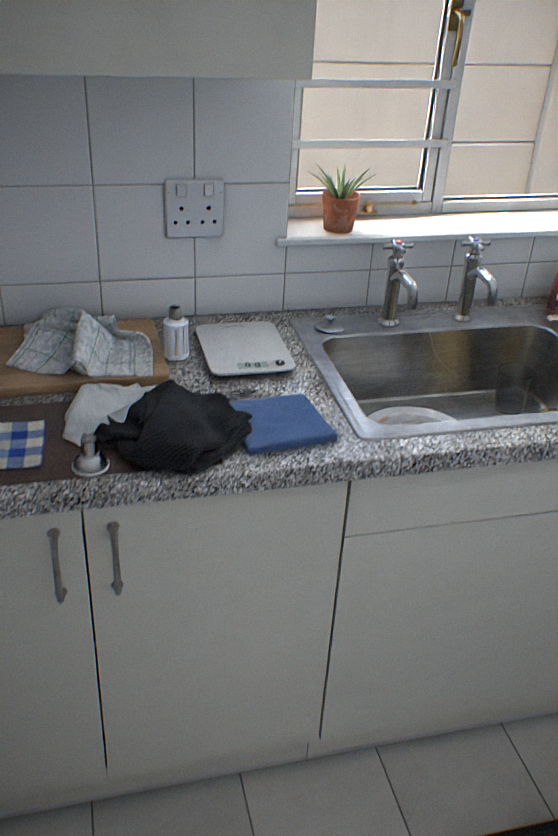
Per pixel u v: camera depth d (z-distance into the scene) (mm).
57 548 1271
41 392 1454
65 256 1641
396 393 1831
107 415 1377
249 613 1497
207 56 1207
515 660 1775
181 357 1594
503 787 1854
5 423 1355
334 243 1757
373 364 1781
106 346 1538
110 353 1549
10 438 1325
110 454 1308
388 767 1880
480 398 1858
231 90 1550
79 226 1616
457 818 1784
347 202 1731
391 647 1649
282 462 1318
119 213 1622
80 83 1480
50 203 1579
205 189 1625
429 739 1951
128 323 1679
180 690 1562
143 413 1340
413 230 1822
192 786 1814
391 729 1910
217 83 1537
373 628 1604
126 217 1629
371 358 1772
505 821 1785
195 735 1644
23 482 1233
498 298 1953
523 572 1625
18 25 1128
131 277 1698
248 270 1754
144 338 1582
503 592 1643
